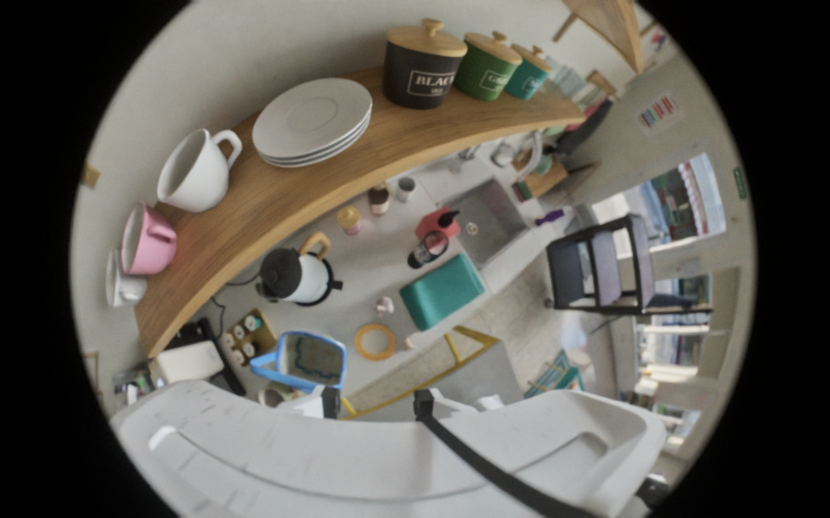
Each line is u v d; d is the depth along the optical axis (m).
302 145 0.137
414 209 0.623
